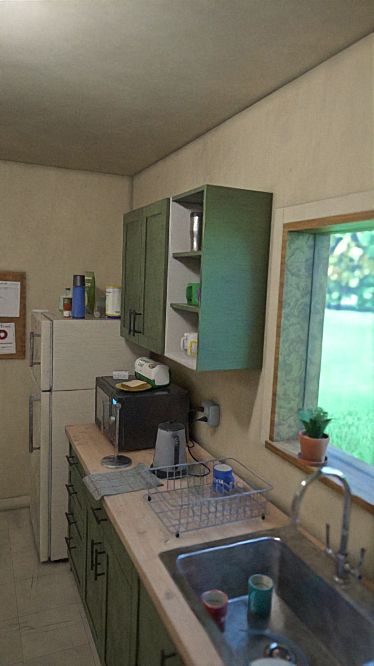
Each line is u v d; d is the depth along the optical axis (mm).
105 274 3642
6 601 2568
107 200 3580
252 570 1619
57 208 3441
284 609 1556
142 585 1542
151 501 1863
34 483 3111
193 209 2147
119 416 2326
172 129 2425
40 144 2819
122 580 1732
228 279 1867
